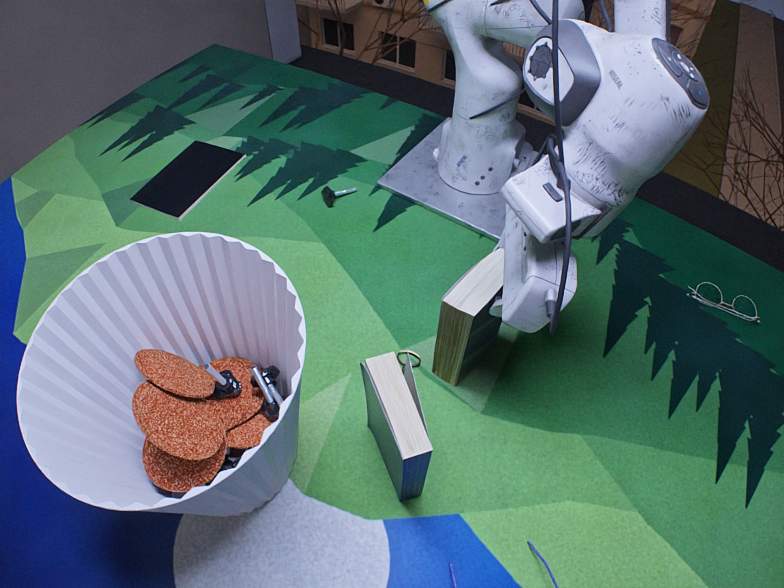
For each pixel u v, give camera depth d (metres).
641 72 0.332
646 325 0.730
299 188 0.901
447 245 0.820
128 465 0.488
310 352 0.693
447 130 0.857
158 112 1.076
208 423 0.498
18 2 1.299
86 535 0.520
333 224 0.845
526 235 0.505
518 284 0.476
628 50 0.346
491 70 0.707
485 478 0.590
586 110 0.385
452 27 0.671
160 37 1.918
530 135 2.355
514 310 0.461
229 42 2.289
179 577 0.503
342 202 0.879
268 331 0.529
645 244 0.835
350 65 2.760
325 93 1.109
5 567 0.481
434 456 0.606
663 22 0.422
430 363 0.686
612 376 0.676
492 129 0.781
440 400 0.653
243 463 0.338
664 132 0.343
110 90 1.837
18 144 1.565
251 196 0.888
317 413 0.638
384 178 0.901
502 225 0.834
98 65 1.720
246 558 0.523
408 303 0.747
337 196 0.888
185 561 0.515
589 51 0.371
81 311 0.450
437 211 0.858
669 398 0.654
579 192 0.410
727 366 0.685
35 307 0.728
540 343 0.708
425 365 0.684
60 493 0.549
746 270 0.807
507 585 0.512
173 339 0.557
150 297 0.507
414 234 0.834
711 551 0.522
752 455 0.597
